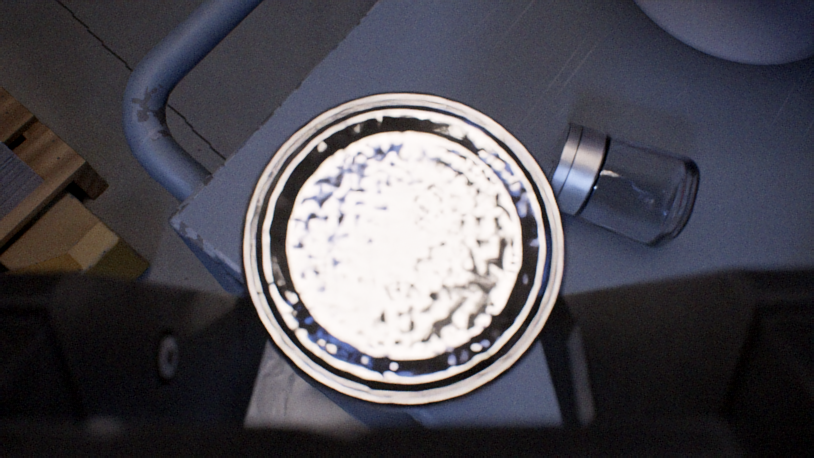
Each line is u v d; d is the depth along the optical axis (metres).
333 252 0.134
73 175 1.123
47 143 1.135
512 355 0.127
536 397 0.323
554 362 0.138
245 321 0.132
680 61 0.396
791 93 0.392
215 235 0.342
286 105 0.371
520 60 0.389
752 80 0.394
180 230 0.344
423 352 0.128
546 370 0.327
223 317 0.116
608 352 0.102
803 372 0.053
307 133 0.140
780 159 0.376
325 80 0.377
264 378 1.129
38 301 0.058
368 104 0.143
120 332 0.073
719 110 0.385
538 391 0.324
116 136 1.270
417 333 0.129
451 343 0.129
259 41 1.361
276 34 1.369
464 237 0.135
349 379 0.125
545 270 0.132
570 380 0.125
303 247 0.134
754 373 0.060
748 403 0.061
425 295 0.132
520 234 0.136
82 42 1.338
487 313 0.131
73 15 1.360
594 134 0.328
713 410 0.067
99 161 1.250
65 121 1.275
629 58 0.394
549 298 0.131
